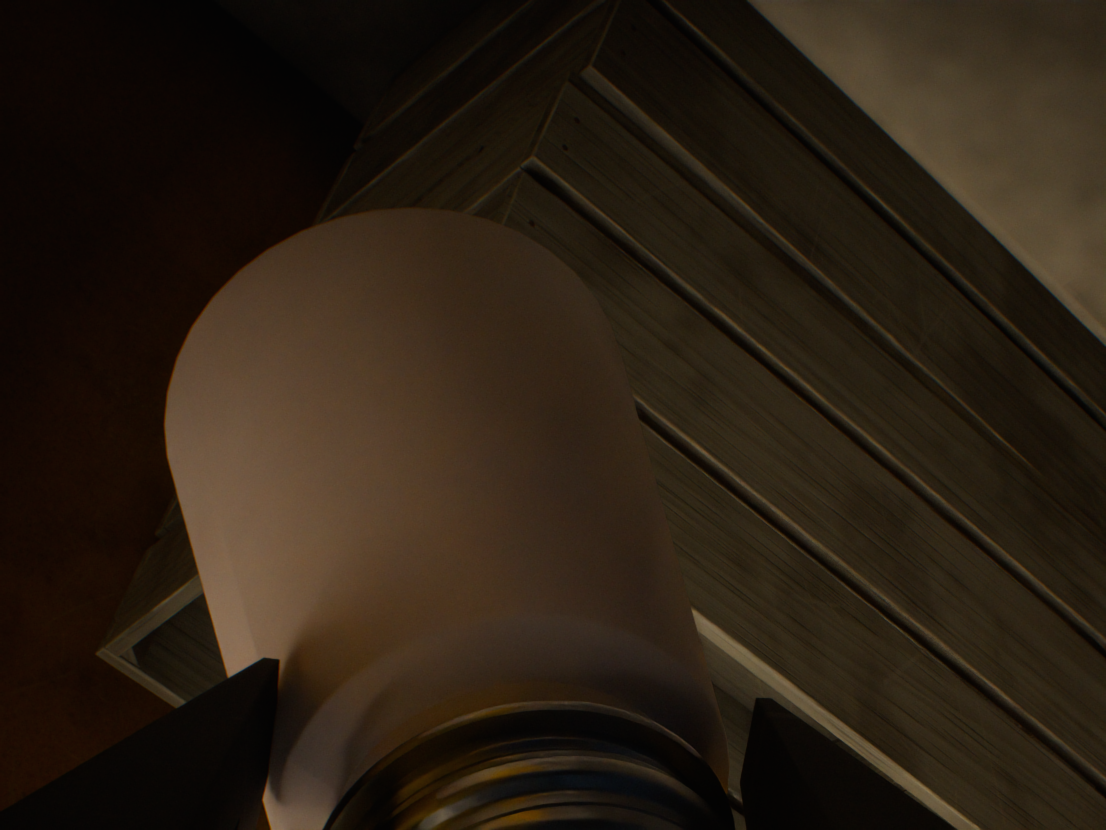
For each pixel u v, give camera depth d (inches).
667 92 49.63
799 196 51.77
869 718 47.60
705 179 49.92
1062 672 52.69
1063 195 19.50
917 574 50.24
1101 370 58.48
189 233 59.12
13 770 50.87
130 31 59.78
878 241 53.37
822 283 51.62
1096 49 18.21
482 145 50.85
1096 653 53.85
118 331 56.58
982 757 49.69
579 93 47.95
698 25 51.22
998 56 18.49
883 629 48.84
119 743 7.65
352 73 63.07
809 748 8.42
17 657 51.82
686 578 45.28
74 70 58.06
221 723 7.94
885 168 54.57
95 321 56.18
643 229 47.88
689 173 49.73
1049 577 53.57
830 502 49.04
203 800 7.34
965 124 19.13
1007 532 53.03
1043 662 52.32
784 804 8.39
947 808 48.48
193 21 61.46
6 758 50.84
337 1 61.11
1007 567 53.05
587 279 46.20
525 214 45.59
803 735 8.53
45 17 57.91
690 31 51.20
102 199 57.46
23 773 51.03
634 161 48.42
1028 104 18.81
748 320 49.21
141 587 51.13
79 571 53.69
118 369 56.24
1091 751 52.45
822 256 51.64
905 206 54.63
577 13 51.58
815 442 49.37
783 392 49.20
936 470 51.96
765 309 49.73
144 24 60.20
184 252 58.82
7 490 52.95
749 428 48.05
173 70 60.43
